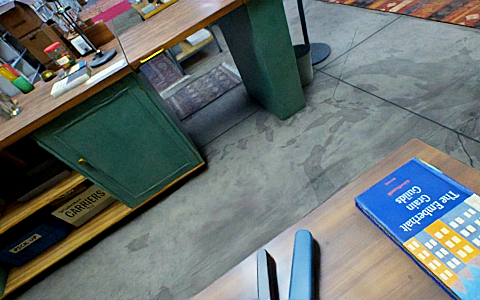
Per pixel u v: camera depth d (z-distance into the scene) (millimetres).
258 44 1460
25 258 1720
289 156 1664
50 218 1705
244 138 1941
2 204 1549
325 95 1932
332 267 357
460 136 1335
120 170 1504
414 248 317
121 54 1330
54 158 1657
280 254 395
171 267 1440
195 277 1349
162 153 1572
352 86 1889
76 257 1755
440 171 370
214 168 1843
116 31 6271
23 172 1718
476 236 303
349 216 395
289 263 381
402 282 318
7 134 1138
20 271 1704
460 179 372
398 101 1639
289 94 1783
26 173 1636
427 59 1793
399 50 1966
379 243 355
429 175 370
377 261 342
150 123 1425
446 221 324
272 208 1456
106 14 8802
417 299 302
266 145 1807
